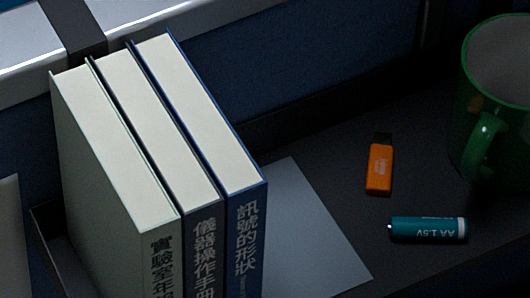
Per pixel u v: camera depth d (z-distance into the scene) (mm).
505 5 1041
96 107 864
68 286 990
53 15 901
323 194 1024
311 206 1017
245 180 825
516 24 997
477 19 1046
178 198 820
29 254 1022
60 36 891
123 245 856
